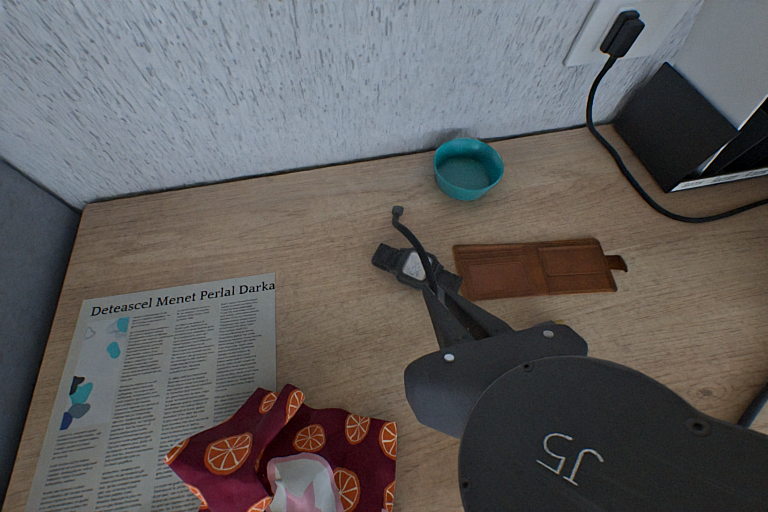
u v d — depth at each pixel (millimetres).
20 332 326
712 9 312
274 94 344
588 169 437
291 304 348
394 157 448
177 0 258
